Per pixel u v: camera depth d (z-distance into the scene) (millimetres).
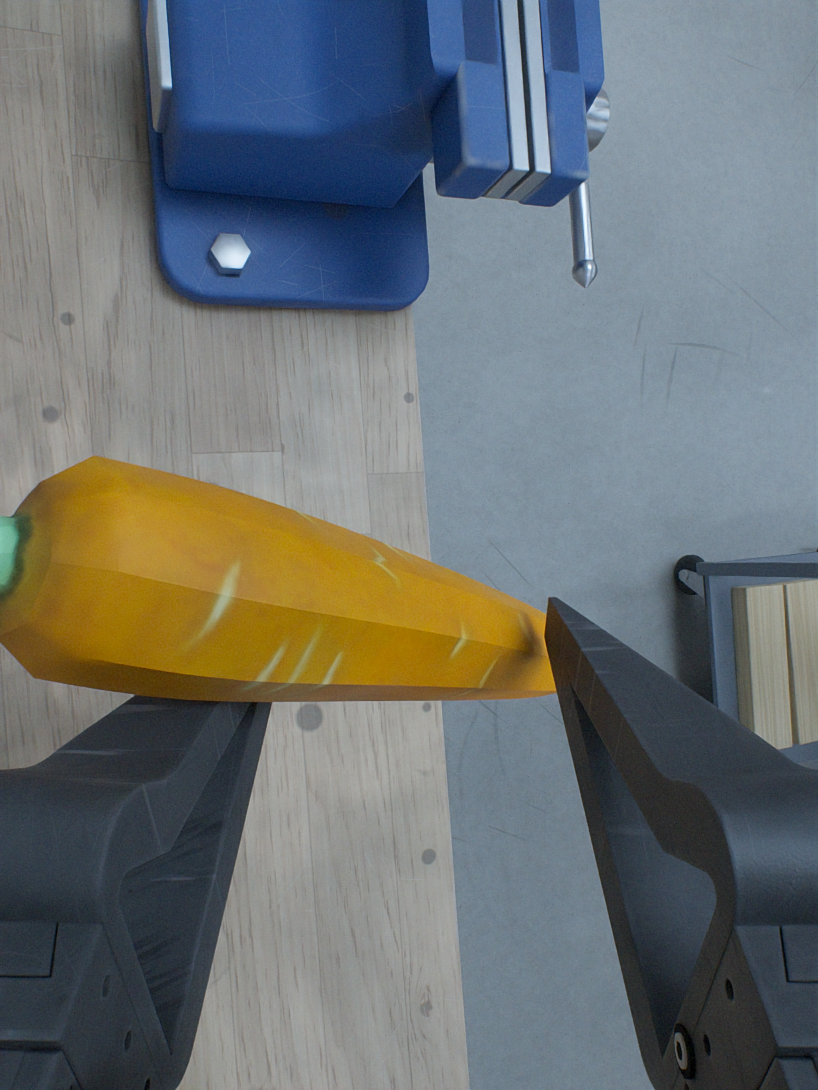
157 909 119
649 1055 110
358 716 380
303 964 367
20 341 331
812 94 1726
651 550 1541
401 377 392
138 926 118
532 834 1430
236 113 293
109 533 89
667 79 1584
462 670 140
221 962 354
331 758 375
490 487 1417
